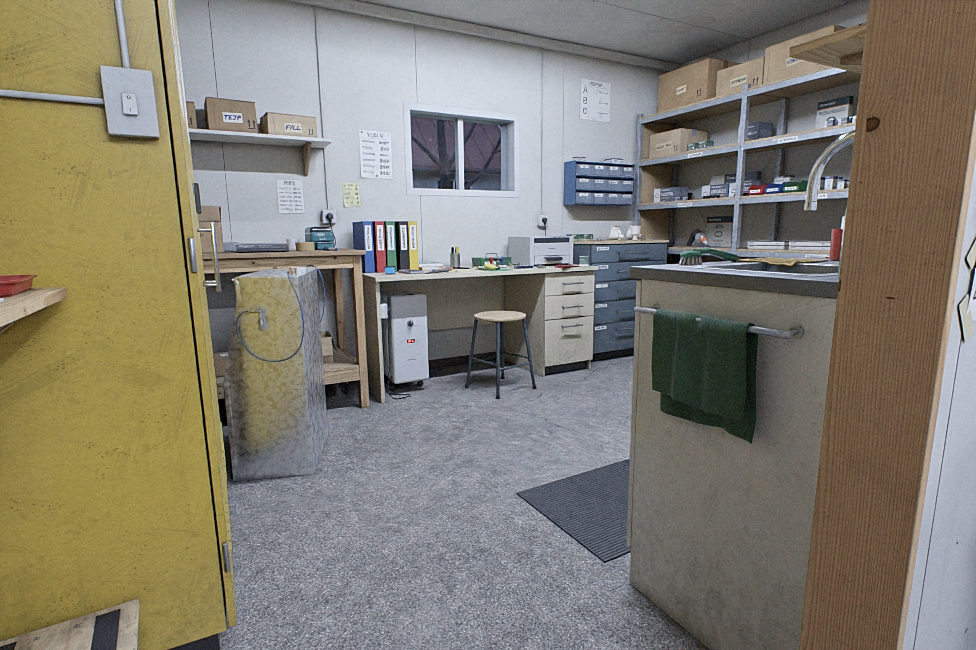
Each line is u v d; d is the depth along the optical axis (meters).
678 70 4.024
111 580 1.117
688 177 4.540
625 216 4.515
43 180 0.966
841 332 0.760
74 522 1.070
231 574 1.239
